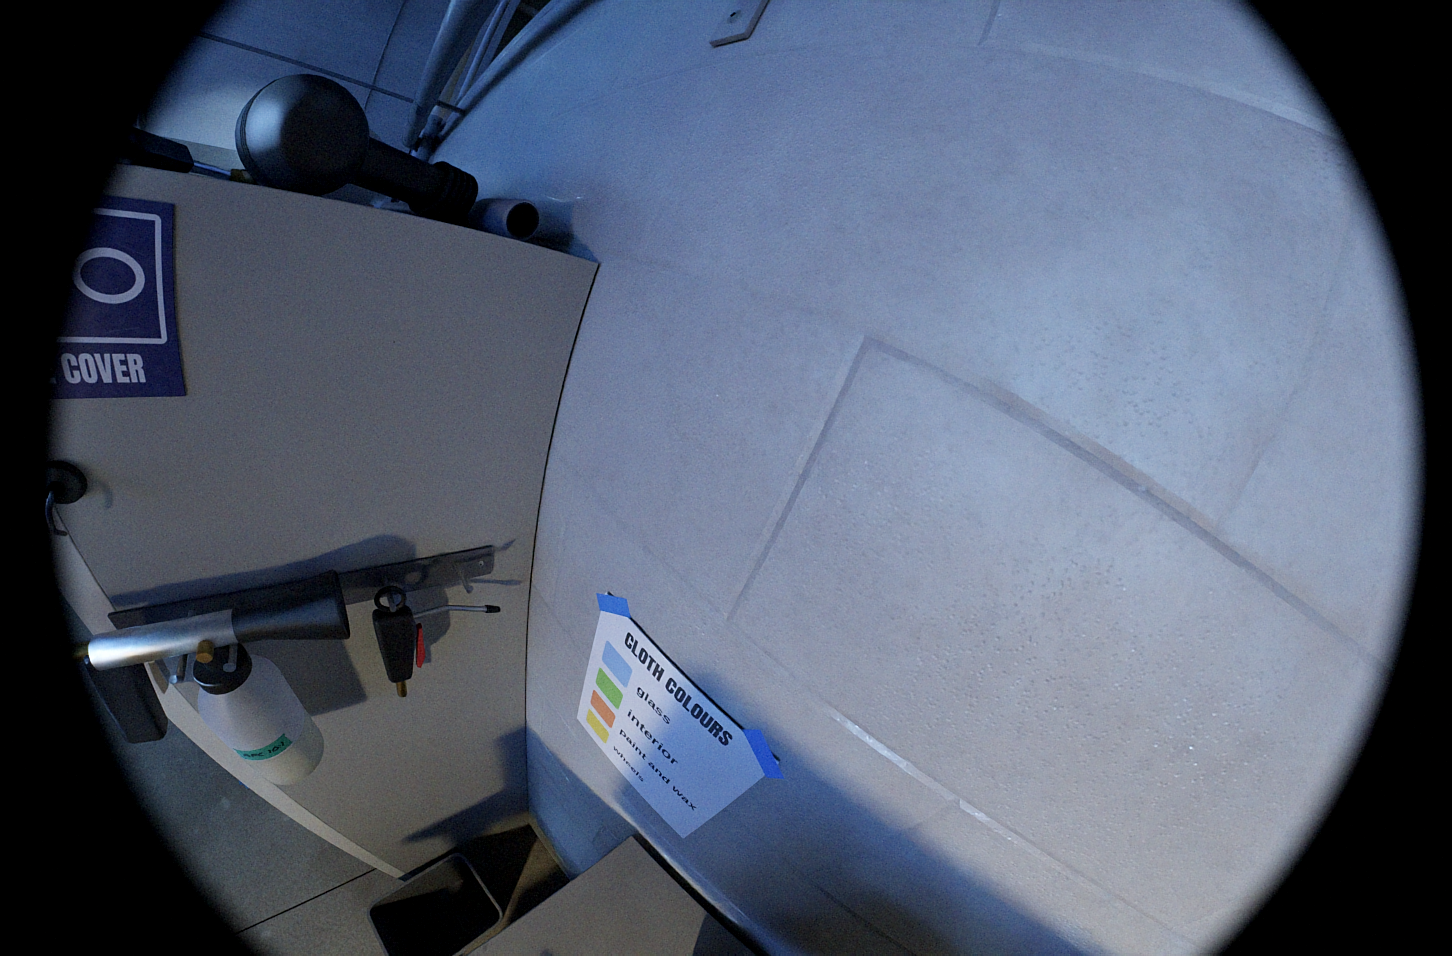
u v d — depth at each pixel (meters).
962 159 0.139
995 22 0.105
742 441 0.234
